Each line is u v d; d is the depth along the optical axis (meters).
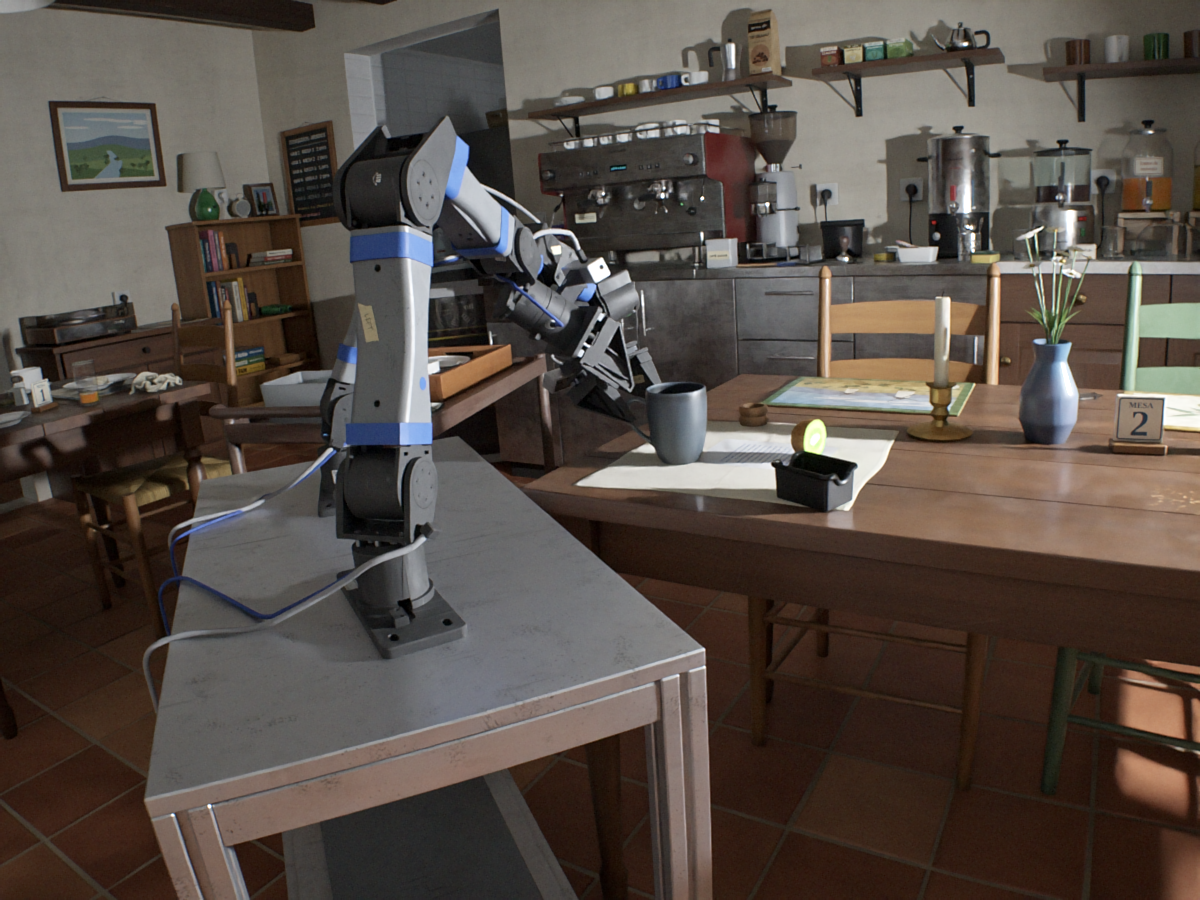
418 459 0.717
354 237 0.716
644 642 0.655
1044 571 0.770
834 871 1.332
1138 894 1.182
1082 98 2.580
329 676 0.636
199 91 4.457
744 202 3.231
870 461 1.091
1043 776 1.445
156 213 4.315
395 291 0.714
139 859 1.448
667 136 3.070
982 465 1.039
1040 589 0.822
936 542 0.822
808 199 3.257
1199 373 1.490
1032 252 2.761
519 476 3.705
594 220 3.390
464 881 1.061
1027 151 2.787
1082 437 1.120
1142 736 1.318
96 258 4.051
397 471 0.701
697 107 3.403
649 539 1.070
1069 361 2.397
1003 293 2.450
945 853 1.339
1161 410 1.010
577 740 0.612
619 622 0.692
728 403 1.491
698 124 2.918
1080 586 0.755
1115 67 2.392
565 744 0.609
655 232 3.260
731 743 1.713
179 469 2.482
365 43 4.252
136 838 1.506
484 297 3.464
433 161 0.737
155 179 4.278
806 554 0.957
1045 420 1.085
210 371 2.615
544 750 0.602
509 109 3.887
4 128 3.579
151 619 2.495
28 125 3.676
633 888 1.343
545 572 0.804
